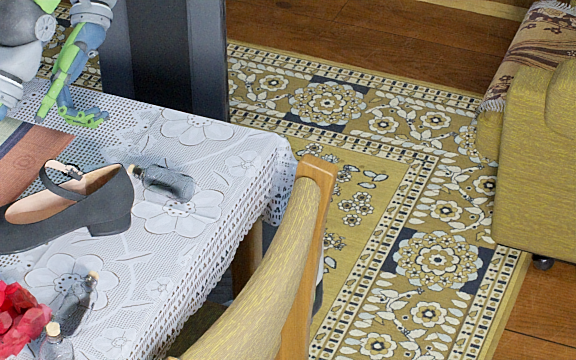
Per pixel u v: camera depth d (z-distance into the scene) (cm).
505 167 265.2
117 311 166.0
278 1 372.4
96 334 162.8
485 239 289.9
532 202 267.4
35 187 186.0
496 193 270.8
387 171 309.3
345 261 284.4
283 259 172.5
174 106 254.1
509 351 263.5
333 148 316.5
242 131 196.3
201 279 179.8
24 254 174.6
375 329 267.9
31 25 152.0
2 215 174.3
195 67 248.4
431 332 267.2
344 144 317.7
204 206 182.6
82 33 192.8
